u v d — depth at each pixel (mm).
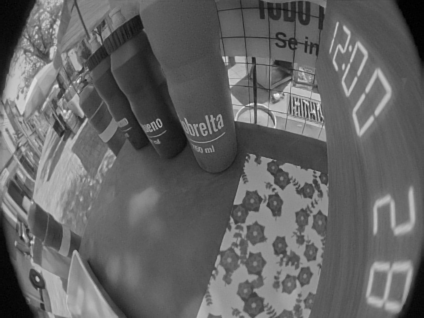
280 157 215
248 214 184
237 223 181
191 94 131
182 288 154
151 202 227
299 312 105
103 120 519
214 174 228
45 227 217
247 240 168
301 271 131
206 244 179
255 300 129
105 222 226
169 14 77
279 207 177
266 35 434
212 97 138
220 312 130
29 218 138
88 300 138
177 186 232
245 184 205
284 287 128
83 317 112
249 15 402
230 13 421
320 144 207
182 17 81
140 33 133
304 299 112
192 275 161
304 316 100
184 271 165
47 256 546
